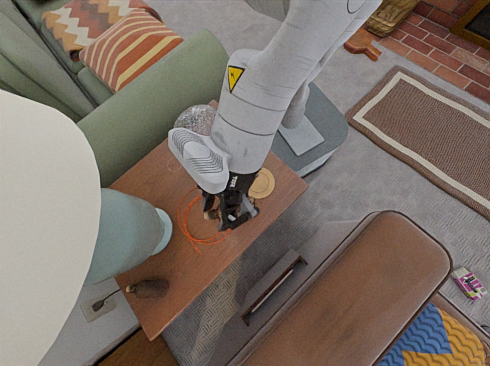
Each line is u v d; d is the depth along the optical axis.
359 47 1.226
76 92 0.667
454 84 1.128
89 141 0.568
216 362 0.552
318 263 0.548
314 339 0.354
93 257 0.266
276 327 0.389
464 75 1.136
